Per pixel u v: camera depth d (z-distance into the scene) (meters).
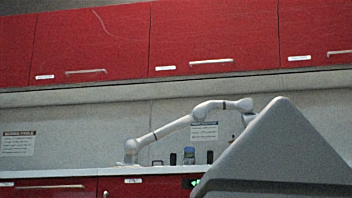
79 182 2.369
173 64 2.689
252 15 2.683
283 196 1.263
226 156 1.282
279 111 1.335
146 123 2.978
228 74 2.658
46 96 3.014
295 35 2.595
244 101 2.535
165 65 2.697
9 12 3.461
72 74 2.800
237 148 1.289
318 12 2.609
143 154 2.920
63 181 2.388
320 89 2.823
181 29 2.746
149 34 2.781
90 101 3.073
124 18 2.845
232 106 2.544
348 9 2.579
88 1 3.352
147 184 2.297
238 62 2.614
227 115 2.888
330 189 1.277
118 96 2.989
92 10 2.908
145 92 2.924
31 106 3.173
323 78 2.694
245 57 2.615
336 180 1.293
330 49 2.532
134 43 2.780
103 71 2.765
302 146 1.311
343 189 1.281
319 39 2.561
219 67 2.627
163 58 2.713
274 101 1.351
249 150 1.290
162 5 2.820
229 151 1.289
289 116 1.333
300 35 2.589
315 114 2.783
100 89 2.898
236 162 1.276
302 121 1.334
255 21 2.668
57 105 3.151
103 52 2.803
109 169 2.345
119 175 2.343
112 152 2.964
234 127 2.857
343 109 2.759
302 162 1.298
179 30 2.747
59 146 3.049
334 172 1.300
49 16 2.958
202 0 2.776
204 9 2.756
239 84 2.790
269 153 1.294
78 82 2.782
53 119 3.117
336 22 2.571
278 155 1.296
